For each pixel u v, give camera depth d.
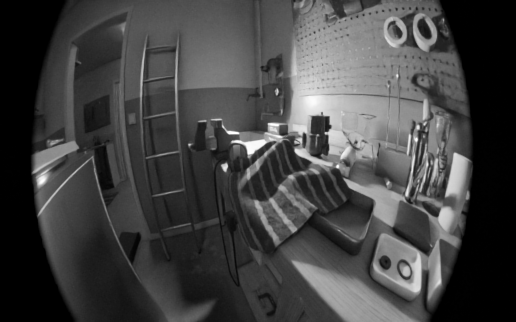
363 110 0.458
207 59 1.091
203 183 1.289
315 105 0.737
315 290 0.093
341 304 0.069
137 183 0.928
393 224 0.118
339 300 0.074
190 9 0.879
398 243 0.077
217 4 0.992
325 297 0.082
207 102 1.176
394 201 0.161
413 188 0.125
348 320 0.052
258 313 0.542
